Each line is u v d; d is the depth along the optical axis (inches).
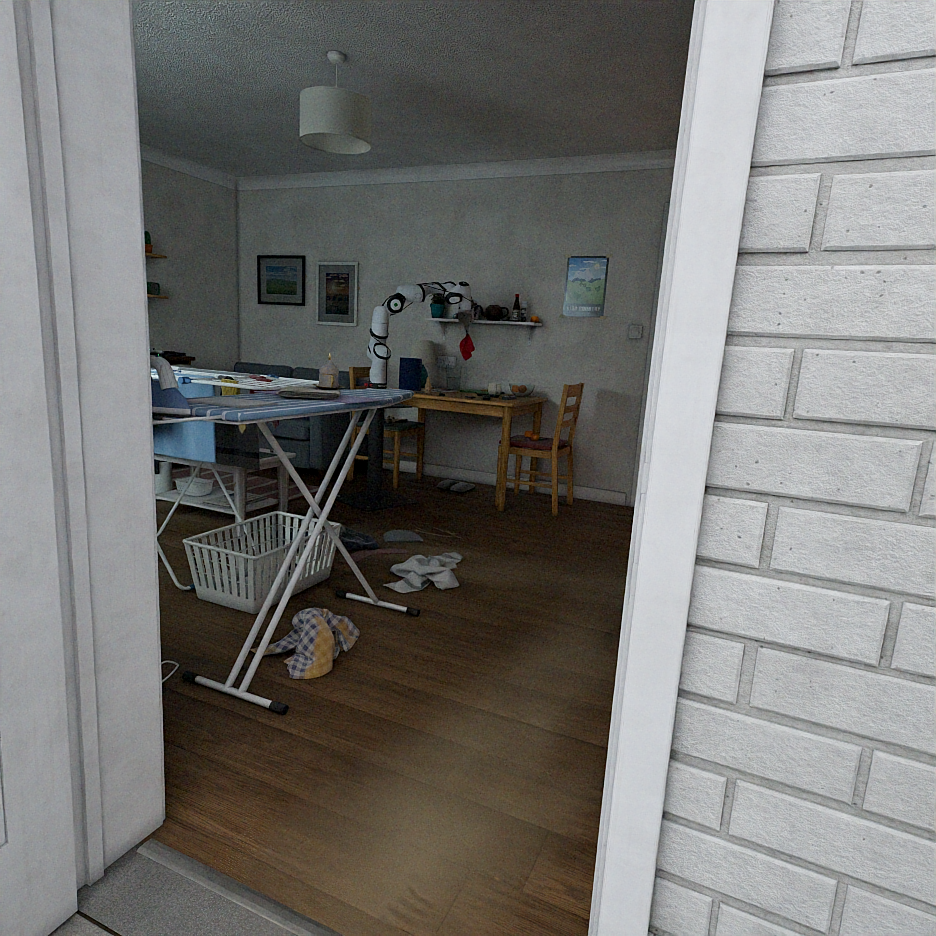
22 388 39.98
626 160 171.59
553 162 179.01
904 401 22.50
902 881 25.00
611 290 179.26
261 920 49.15
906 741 24.18
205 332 223.05
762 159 23.20
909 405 22.46
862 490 23.43
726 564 25.99
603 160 173.71
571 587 120.24
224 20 110.96
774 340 24.03
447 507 172.86
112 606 50.05
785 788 26.41
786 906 26.98
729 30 22.48
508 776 66.72
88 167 43.90
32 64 39.93
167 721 72.73
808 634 24.93
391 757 68.61
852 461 23.41
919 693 23.77
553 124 151.24
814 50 22.05
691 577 25.92
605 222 177.15
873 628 23.97
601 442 187.05
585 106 139.09
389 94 138.88
